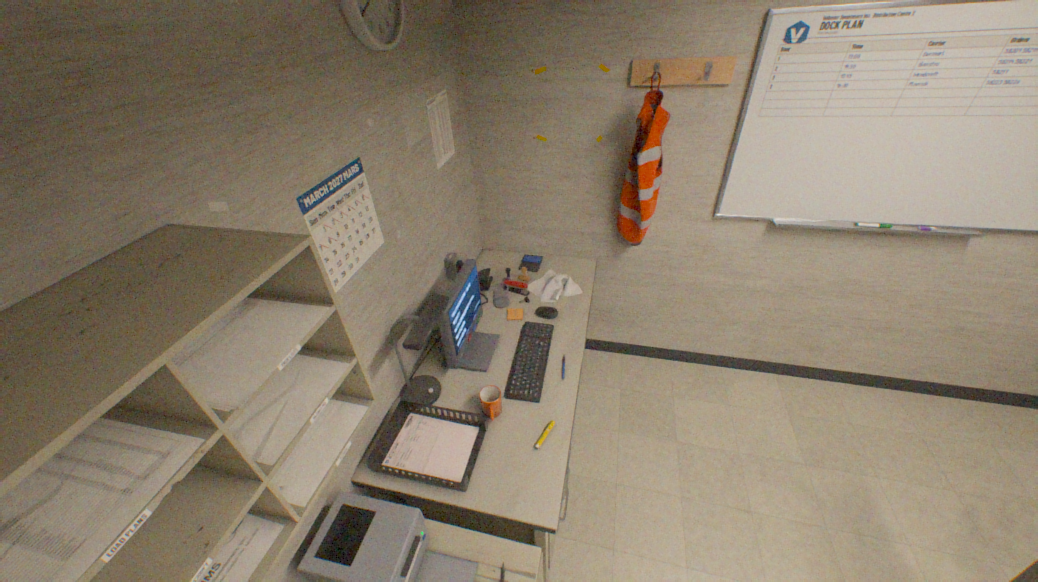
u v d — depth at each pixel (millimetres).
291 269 703
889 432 2173
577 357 1736
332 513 1164
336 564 1059
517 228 2360
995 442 2095
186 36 729
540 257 2354
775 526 1847
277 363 618
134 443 522
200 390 585
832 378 2438
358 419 855
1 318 526
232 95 824
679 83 1716
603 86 1811
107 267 614
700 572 1725
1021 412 2219
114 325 499
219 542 550
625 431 2275
